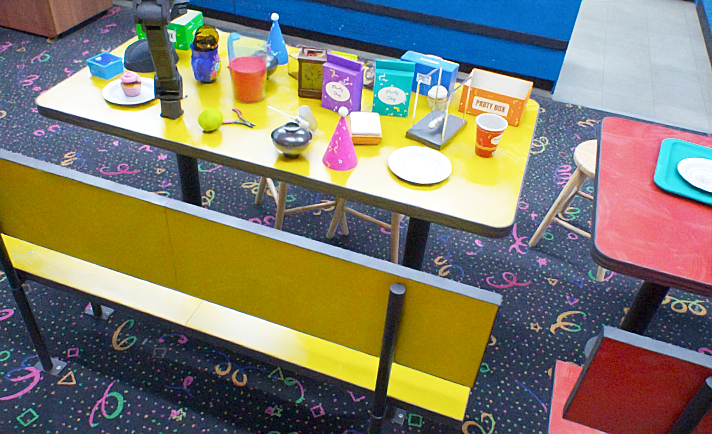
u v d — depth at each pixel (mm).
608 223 1603
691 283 1459
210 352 2098
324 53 1967
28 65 3611
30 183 1481
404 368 1554
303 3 3934
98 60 2050
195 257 1430
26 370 1997
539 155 3199
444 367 1355
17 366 2006
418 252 2161
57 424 1856
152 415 1899
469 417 1963
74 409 1899
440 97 1981
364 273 1268
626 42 4456
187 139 1786
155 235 1433
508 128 1951
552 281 2473
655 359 1137
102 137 3074
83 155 2944
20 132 3063
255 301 1450
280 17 4049
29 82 3456
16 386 1949
